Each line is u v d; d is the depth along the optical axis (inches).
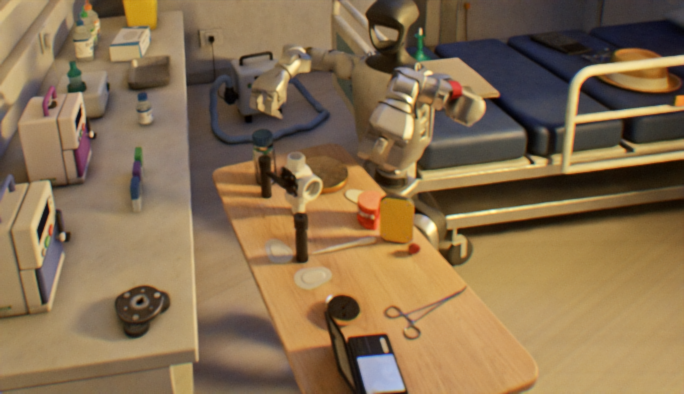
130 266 46.72
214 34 156.44
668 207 98.41
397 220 48.79
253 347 78.08
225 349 78.12
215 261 94.30
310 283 45.69
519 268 87.90
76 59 92.30
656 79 84.76
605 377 70.17
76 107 58.63
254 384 72.86
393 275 45.92
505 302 82.02
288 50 65.00
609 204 87.83
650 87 85.02
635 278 84.35
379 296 44.00
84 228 51.76
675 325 76.33
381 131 44.55
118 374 38.88
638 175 91.65
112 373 38.78
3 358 39.20
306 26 160.04
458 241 87.59
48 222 44.53
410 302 43.23
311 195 52.03
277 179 52.83
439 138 77.20
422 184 78.11
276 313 43.21
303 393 37.15
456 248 87.77
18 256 41.12
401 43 56.54
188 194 55.47
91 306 43.00
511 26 166.28
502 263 89.13
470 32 165.56
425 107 58.16
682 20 103.30
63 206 55.14
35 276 41.79
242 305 85.14
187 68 160.25
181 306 42.35
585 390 68.81
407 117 45.12
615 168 93.86
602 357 72.73
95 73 77.26
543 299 82.01
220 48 159.46
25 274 41.59
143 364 38.81
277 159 63.26
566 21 167.57
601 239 92.41
